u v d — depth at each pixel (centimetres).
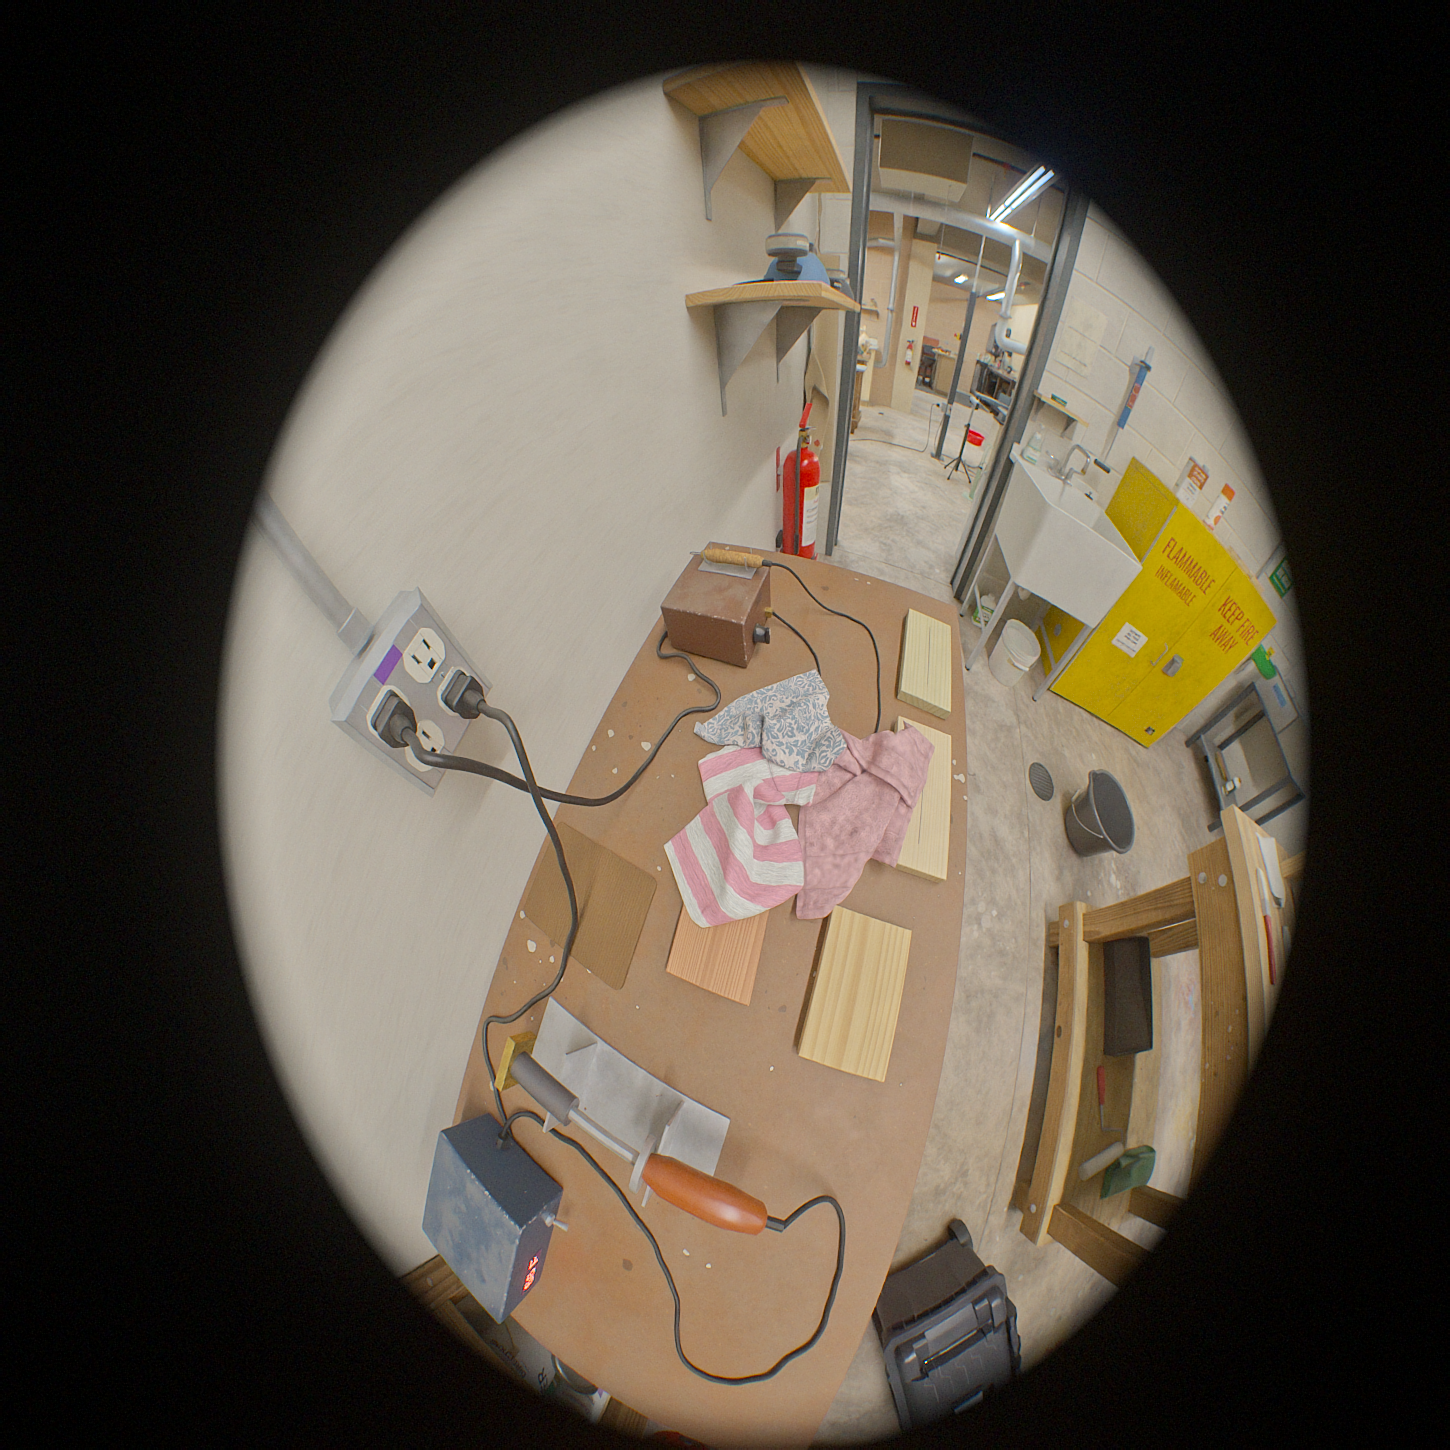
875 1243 18.0
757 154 21.9
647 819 39.4
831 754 38.6
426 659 15.4
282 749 7.1
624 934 33.1
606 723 46.1
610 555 39.7
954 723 43.9
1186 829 99.8
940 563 195.8
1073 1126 49.6
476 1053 25.6
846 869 34.6
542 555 28.8
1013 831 114.4
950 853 35.9
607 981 30.8
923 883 34.7
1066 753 128.6
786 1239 19.1
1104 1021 61.2
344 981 11.3
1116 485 81.2
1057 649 138.3
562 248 13.6
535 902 34.4
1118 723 128.8
